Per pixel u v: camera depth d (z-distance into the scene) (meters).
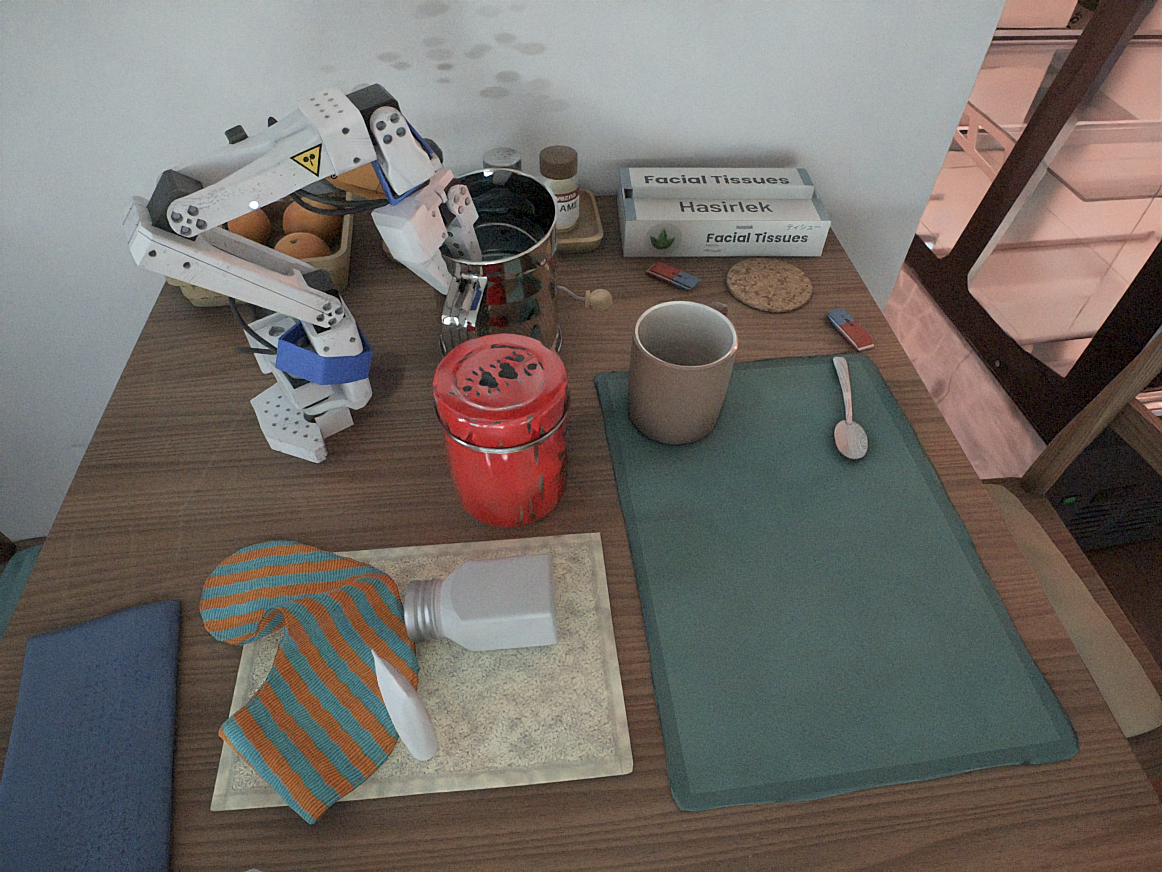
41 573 0.511
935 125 0.850
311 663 0.459
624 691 0.460
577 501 0.561
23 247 0.848
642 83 0.781
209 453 0.589
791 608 0.499
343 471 0.578
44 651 0.460
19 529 1.257
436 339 0.687
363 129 0.436
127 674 0.452
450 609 0.445
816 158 0.870
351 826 0.405
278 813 0.408
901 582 0.514
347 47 0.722
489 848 0.398
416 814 0.410
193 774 0.421
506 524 0.532
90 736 0.425
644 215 0.754
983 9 0.752
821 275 0.763
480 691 0.455
